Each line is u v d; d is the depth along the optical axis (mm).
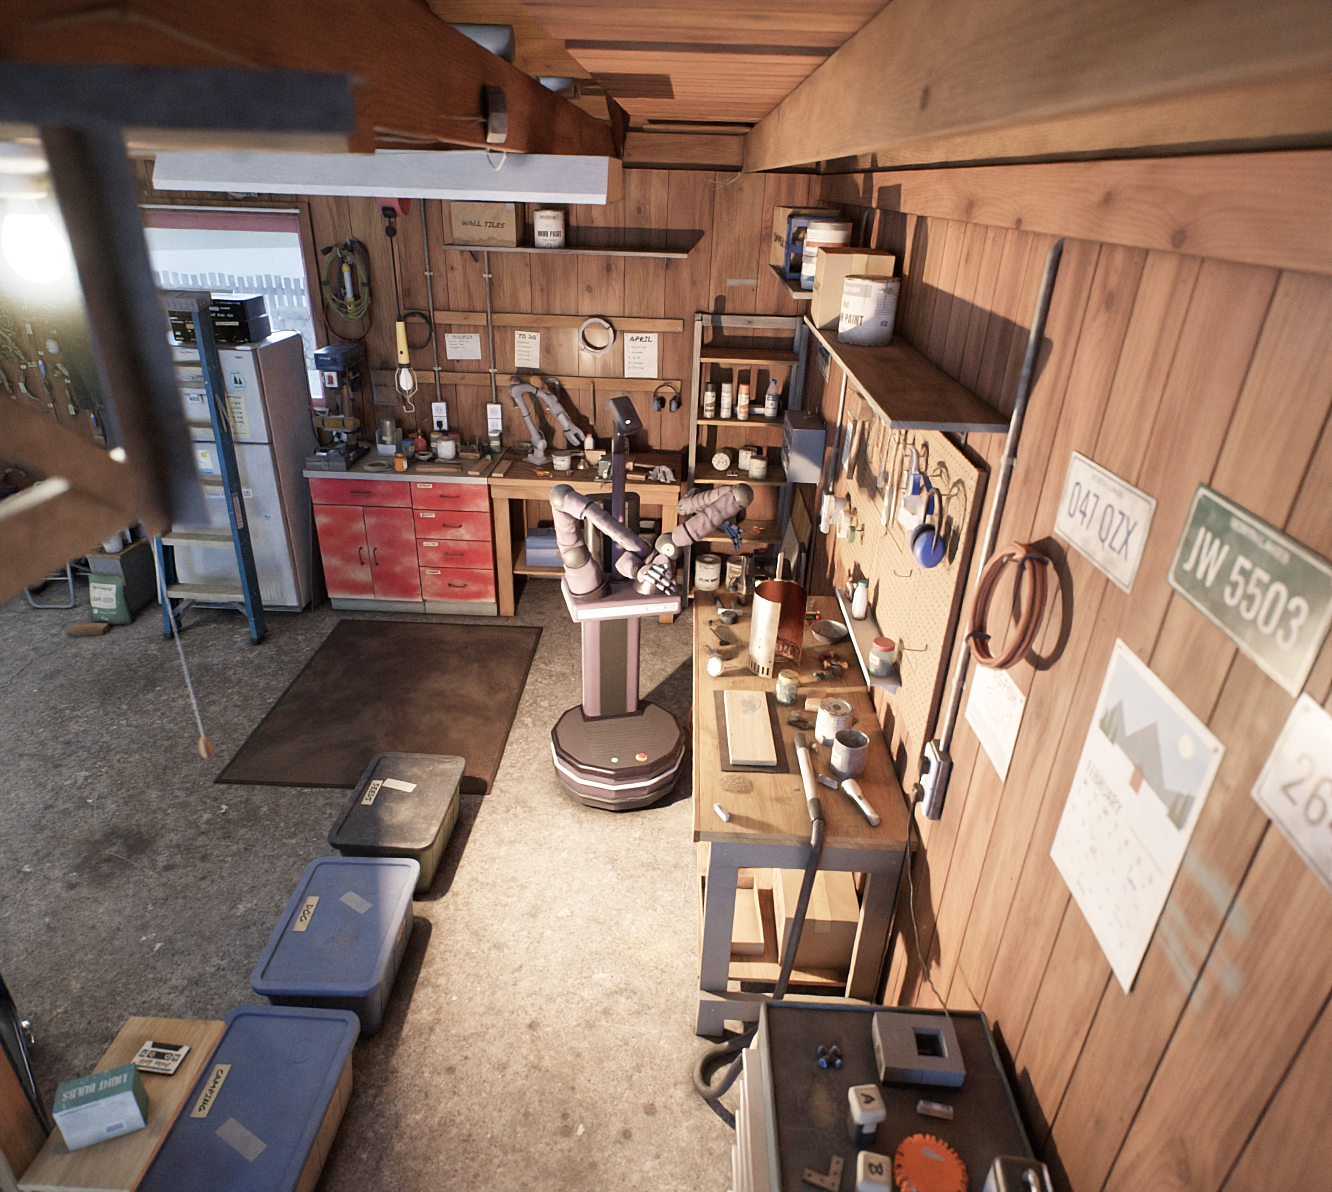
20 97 535
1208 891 1091
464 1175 2386
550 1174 2395
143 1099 1695
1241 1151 1011
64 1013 2802
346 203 4904
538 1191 2354
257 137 917
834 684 3066
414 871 3033
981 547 1965
